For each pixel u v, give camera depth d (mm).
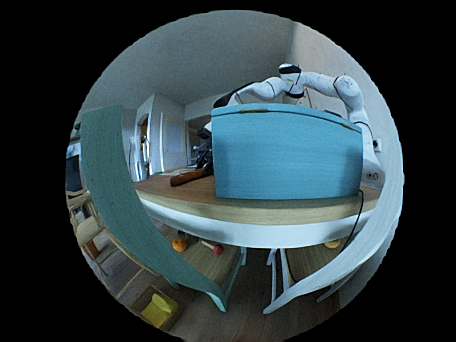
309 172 121
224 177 151
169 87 1279
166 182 275
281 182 134
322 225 140
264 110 111
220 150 143
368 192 84
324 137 102
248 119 123
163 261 56
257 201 143
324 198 122
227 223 189
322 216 101
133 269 280
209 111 2259
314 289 101
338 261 50
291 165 126
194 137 5244
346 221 119
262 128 122
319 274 73
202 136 340
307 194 129
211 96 2118
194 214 153
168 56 421
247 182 145
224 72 1204
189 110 2373
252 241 187
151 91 1121
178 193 183
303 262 219
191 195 173
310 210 105
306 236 154
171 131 2008
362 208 71
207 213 144
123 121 1175
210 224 202
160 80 927
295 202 128
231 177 149
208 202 146
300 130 110
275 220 120
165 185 242
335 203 99
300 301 168
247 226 180
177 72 907
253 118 121
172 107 1922
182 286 351
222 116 129
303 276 162
